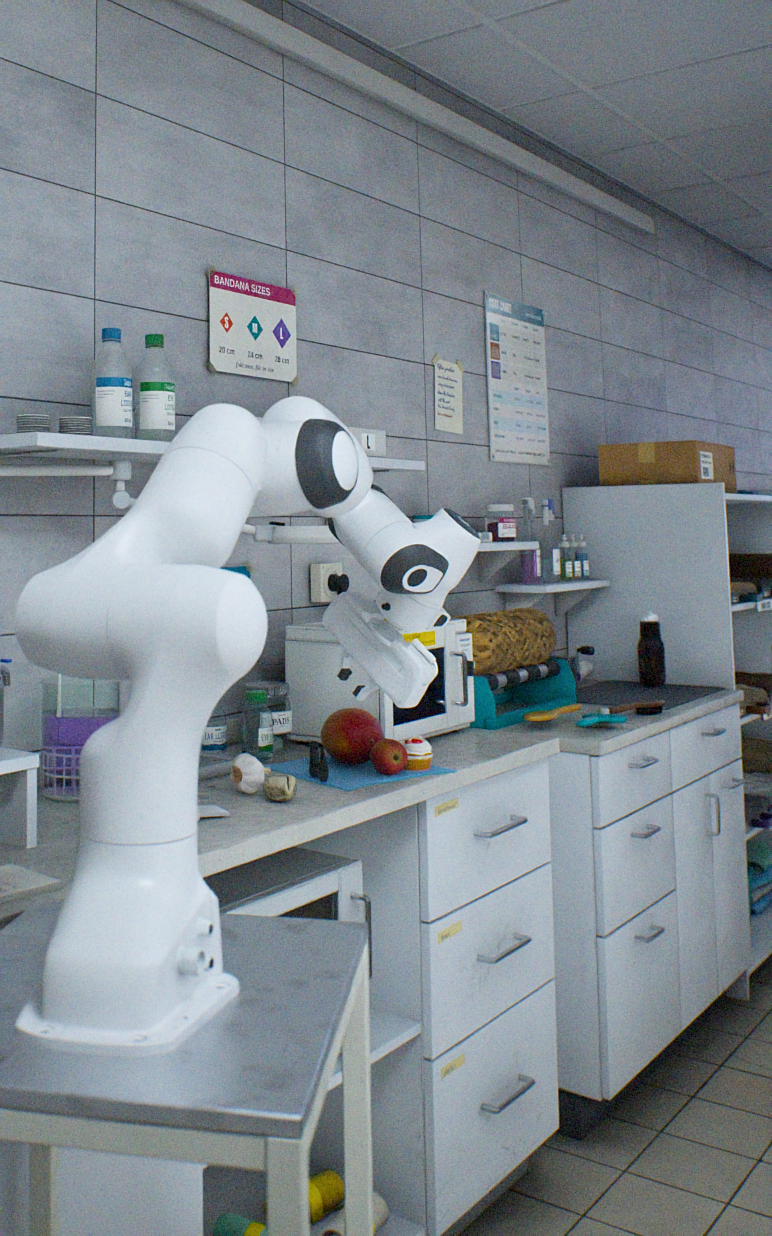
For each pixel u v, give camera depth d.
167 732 1.075
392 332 3.032
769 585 3.721
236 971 1.133
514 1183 2.348
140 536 1.179
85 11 2.270
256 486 1.275
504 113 3.602
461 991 2.117
